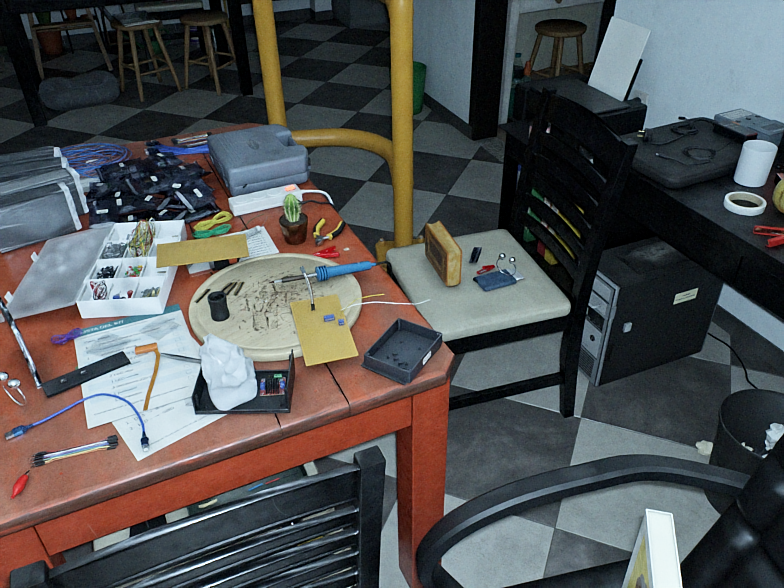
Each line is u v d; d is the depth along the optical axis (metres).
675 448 2.089
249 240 1.680
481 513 1.133
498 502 1.137
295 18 6.151
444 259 1.929
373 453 0.897
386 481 2.003
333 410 1.216
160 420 1.198
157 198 1.864
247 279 1.509
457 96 4.004
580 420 2.187
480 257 2.098
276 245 1.660
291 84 4.773
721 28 2.245
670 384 2.312
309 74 4.938
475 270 2.041
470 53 3.748
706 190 1.827
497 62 3.741
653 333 2.249
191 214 1.768
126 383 1.273
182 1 4.757
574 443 2.111
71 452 1.142
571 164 1.905
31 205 1.635
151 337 1.382
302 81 4.819
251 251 1.639
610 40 2.602
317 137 3.082
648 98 2.611
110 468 1.116
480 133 3.945
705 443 2.059
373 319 1.419
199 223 1.726
